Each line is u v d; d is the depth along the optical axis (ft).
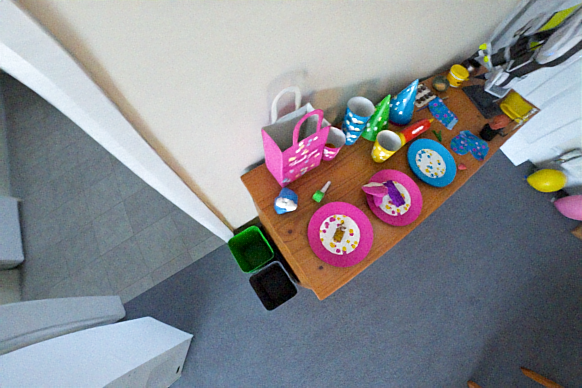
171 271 4.440
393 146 2.132
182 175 1.766
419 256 4.573
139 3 0.695
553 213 4.933
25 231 4.665
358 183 2.162
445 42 2.289
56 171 5.317
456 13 1.885
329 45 1.459
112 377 1.854
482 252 4.573
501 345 3.822
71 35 0.655
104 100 0.871
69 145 5.641
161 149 1.409
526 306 4.094
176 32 0.869
